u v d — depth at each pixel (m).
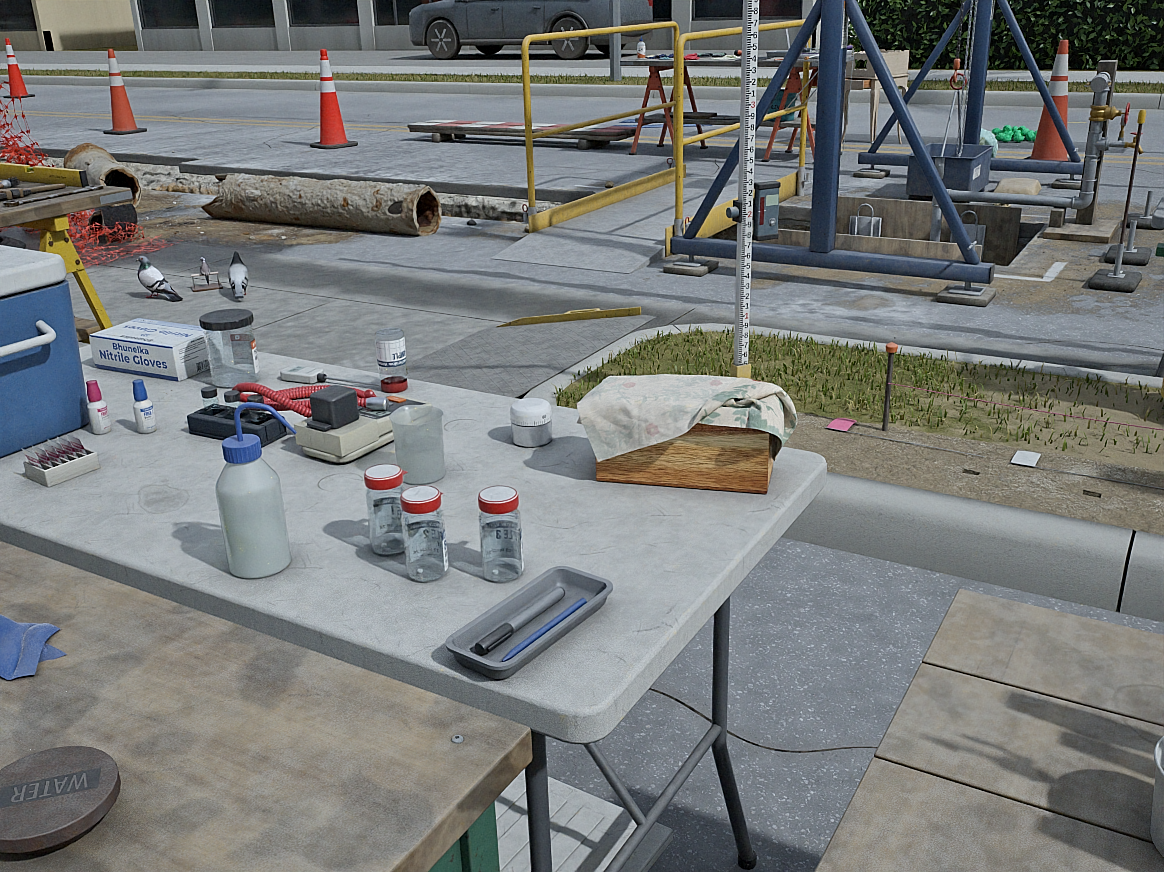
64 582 1.171
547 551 1.328
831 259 5.287
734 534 1.354
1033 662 1.323
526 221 6.519
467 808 0.849
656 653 1.127
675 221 6.001
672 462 1.470
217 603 1.266
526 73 6.165
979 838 1.056
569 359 3.931
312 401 1.588
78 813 0.792
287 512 1.451
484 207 8.425
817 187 5.190
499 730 0.914
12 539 1.457
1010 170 7.741
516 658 1.073
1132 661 1.318
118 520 1.444
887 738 1.199
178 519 1.441
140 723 0.938
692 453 1.458
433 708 0.945
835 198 5.221
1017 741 1.188
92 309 3.815
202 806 0.839
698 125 9.868
